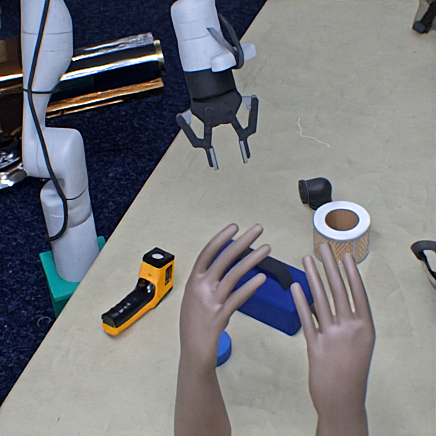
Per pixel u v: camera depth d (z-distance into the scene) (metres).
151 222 1.866
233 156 2.002
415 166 1.945
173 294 1.720
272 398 1.536
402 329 1.625
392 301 1.675
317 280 1.249
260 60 2.267
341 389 1.255
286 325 1.613
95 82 3.160
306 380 1.558
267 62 2.259
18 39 3.167
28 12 1.677
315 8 2.436
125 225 1.863
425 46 2.278
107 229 3.113
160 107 3.598
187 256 1.790
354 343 1.239
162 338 1.645
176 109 3.583
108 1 4.235
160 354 1.618
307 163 1.971
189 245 1.811
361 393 1.279
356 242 1.709
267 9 2.444
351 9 2.423
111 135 3.487
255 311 1.643
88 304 1.713
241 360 1.599
